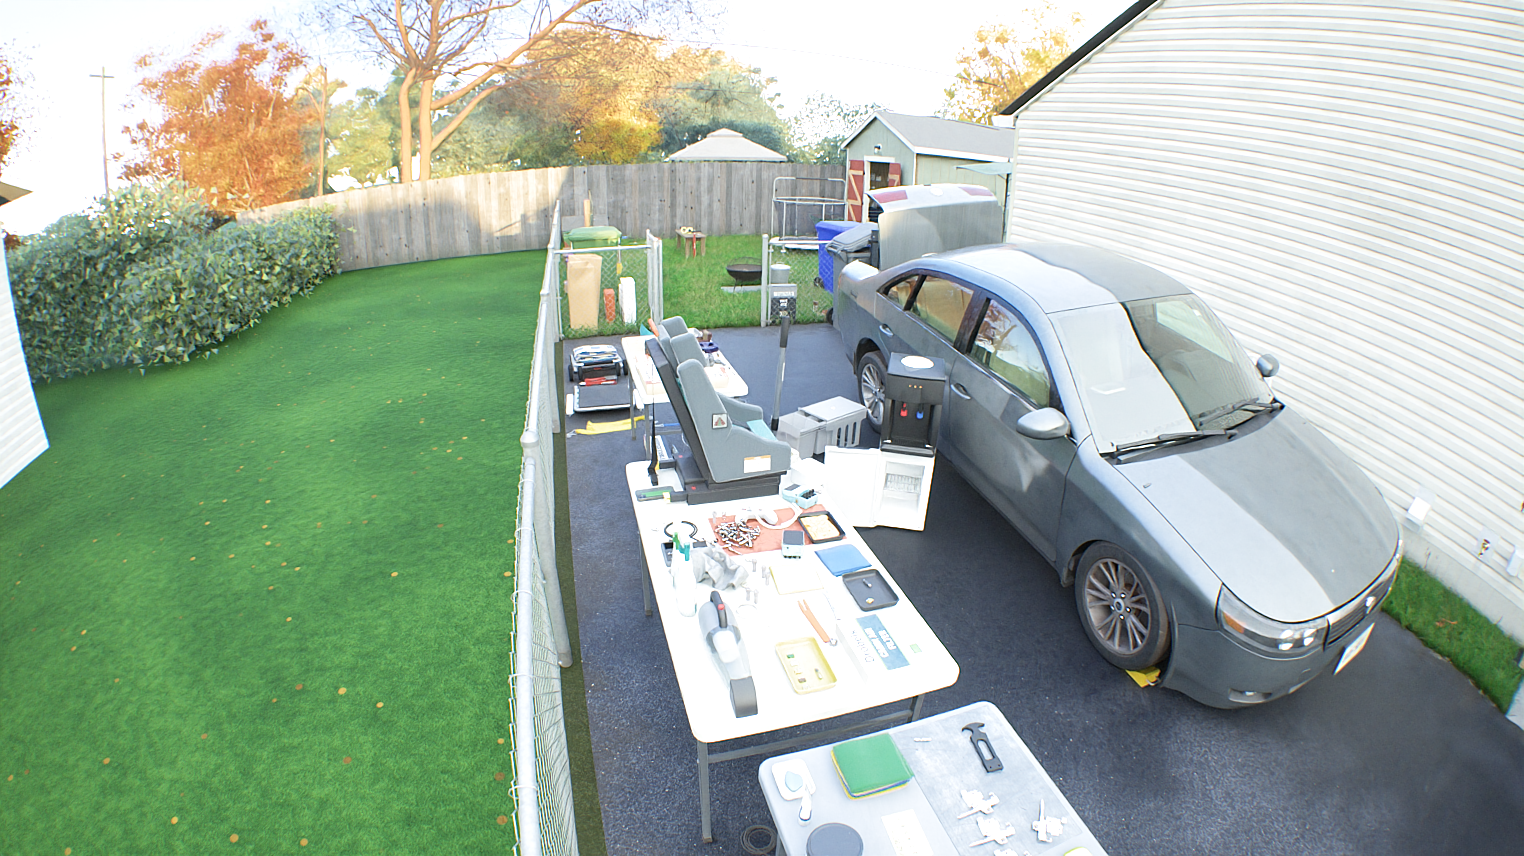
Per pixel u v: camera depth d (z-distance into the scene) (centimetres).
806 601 198.4
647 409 368.7
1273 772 188.7
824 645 180.1
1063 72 623.1
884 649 172.3
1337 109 314.5
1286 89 355.5
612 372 615.6
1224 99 422.0
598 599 310.2
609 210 1385.8
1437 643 224.2
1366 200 312.3
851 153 1436.0
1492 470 233.3
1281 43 344.4
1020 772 135.0
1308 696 221.6
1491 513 234.1
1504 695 167.7
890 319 432.4
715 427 234.6
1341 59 295.2
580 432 482.5
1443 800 140.1
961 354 356.9
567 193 1344.0
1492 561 230.5
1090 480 263.0
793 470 265.6
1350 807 159.7
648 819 198.7
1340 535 203.5
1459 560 259.4
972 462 366.1
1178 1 432.1
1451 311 257.9
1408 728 183.8
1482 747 152.6
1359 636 190.0
